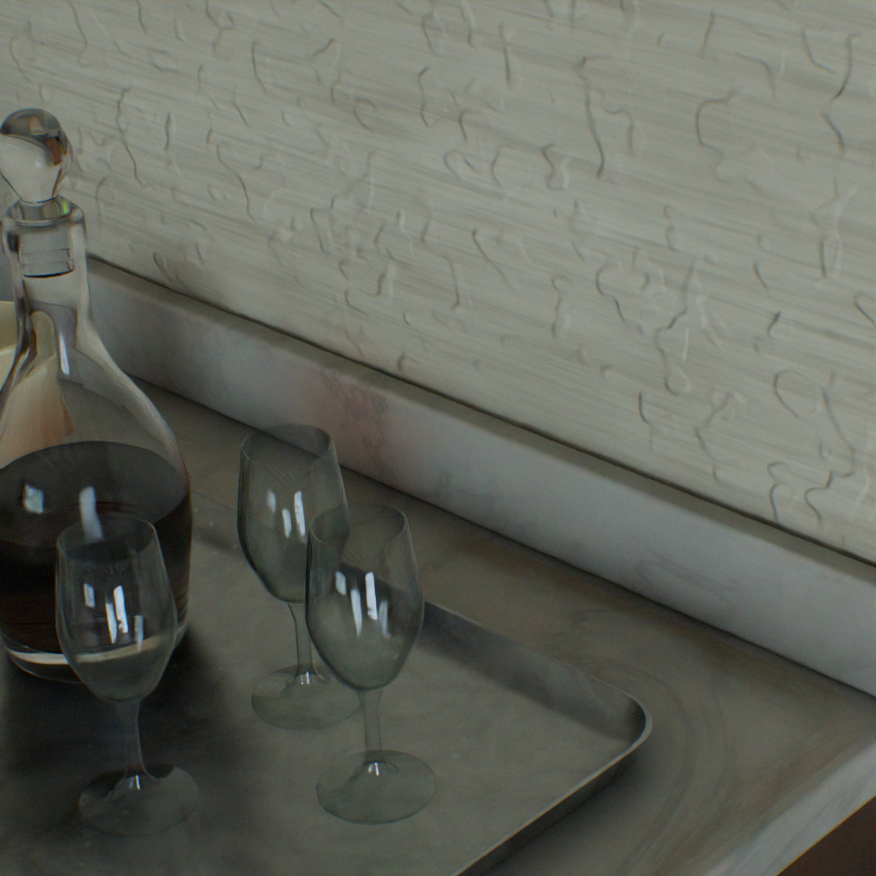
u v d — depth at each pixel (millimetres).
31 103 1478
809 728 1129
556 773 1101
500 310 1257
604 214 1179
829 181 1076
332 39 1268
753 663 1178
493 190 1227
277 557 1266
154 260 1451
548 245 1214
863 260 1079
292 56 1295
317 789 1099
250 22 1308
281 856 1057
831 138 1066
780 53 1068
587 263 1200
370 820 1077
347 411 1342
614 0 1123
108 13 1392
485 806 1082
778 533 1166
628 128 1147
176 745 1133
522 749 1118
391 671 1179
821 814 1093
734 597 1186
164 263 1445
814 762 1106
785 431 1150
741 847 1056
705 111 1110
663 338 1183
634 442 1224
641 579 1228
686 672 1174
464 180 1239
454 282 1273
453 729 1135
